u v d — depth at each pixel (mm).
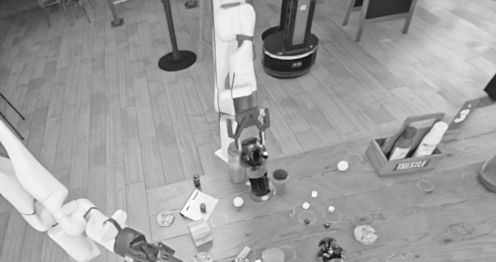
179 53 3651
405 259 1043
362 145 1378
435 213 1129
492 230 1060
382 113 2572
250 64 773
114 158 2725
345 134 2489
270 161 1400
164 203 1343
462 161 1249
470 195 1152
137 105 3170
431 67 2843
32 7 5366
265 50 2964
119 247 666
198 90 3171
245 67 769
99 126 3047
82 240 1156
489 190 1153
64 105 3379
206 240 1183
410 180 1230
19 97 3634
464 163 1242
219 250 1165
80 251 1166
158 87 3317
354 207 1192
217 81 1133
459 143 1306
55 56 4164
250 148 876
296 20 2629
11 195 794
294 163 1372
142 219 2270
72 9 5170
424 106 2550
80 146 2899
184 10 4452
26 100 3567
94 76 3671
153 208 1335
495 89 2421
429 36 3149
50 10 5303
